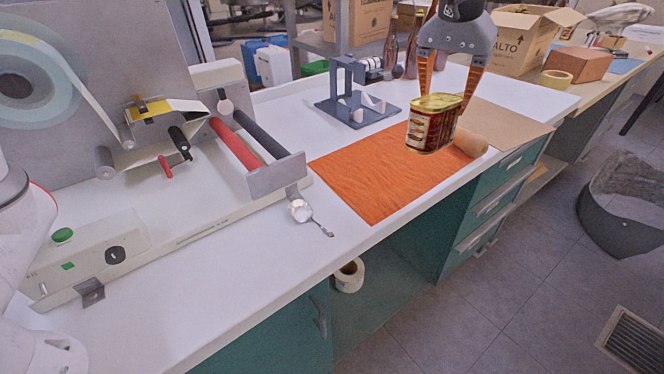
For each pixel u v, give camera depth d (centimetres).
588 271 143.2
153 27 55.5
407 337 121.4
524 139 75.2
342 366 113.6
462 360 114.0
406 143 48.9
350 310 113.2
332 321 110.0
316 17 711.3
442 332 122.5
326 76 109.8
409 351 117.1
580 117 169.6
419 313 129.2
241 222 55.2
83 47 51.0
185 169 64.3
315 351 72.2
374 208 57.0
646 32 160.8
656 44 157.9
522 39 118.0
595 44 160.7
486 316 127.3
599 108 160.9
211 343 38.9
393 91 103.8
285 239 51.6
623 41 149.9
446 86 106.1
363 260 131.3
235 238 52.1
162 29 56.5
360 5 114.6
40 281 39.3
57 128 54.5
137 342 38.5
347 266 124.7
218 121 69.3
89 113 56.3
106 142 60.6
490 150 72.1
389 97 99.7
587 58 111.3
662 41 157.1
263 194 56.0
